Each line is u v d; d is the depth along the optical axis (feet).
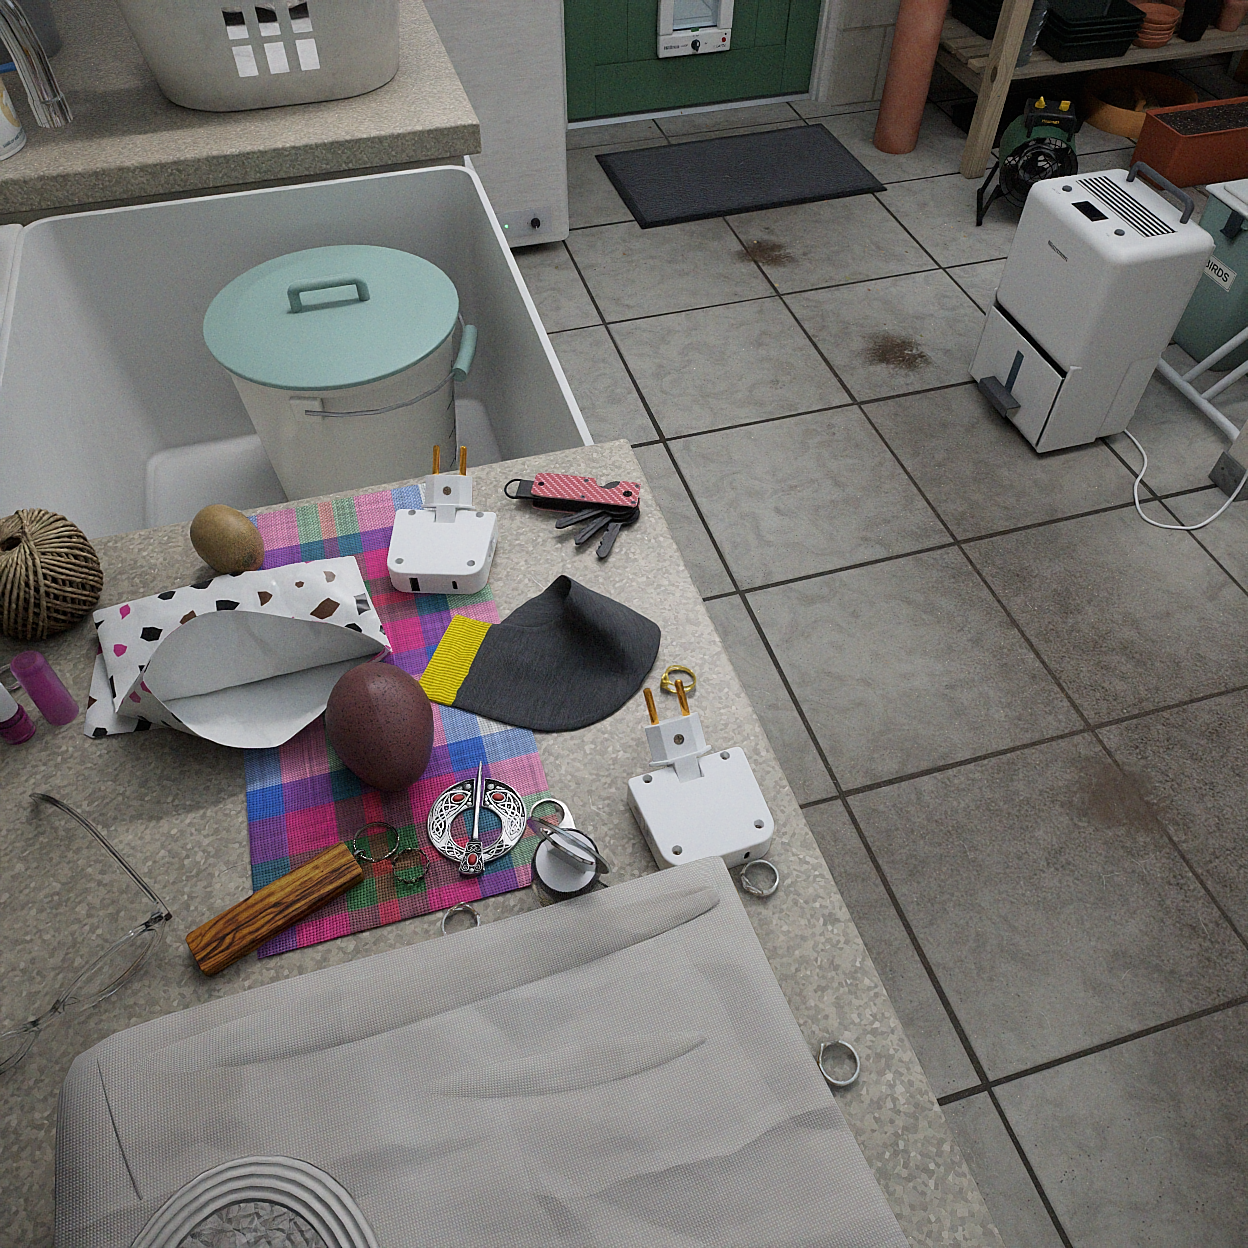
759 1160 1.322
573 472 2.509
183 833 1.860
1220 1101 4.349
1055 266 6.390
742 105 10.679
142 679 1.842
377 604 2.216
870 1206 1.291
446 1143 1.321
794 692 5.749
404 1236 1.251
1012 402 7.061
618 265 8.661
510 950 1.485
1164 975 4.692
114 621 2.109
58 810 1.889
